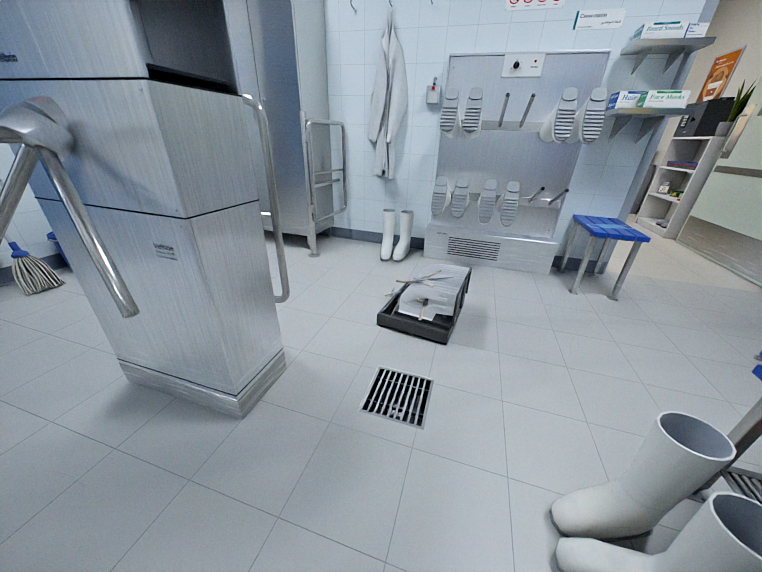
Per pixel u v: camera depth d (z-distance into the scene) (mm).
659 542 744
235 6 1850
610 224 1917
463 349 1399
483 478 868
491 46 1900
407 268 2241
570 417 1074
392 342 1425
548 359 1359
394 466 889
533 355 1380
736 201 2510
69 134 664
